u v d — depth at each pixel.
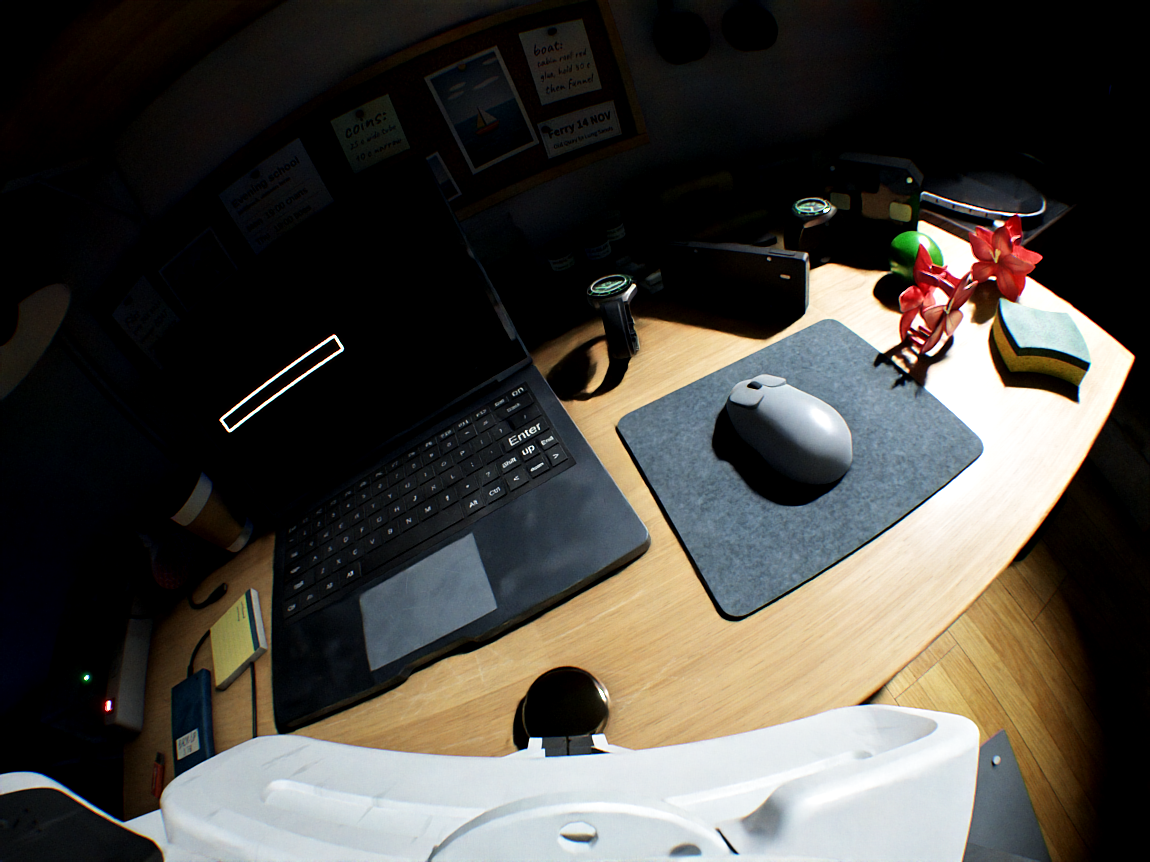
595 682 0.210
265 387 0.335
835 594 0.209
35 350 0.167
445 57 0.376
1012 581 0.664
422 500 0.335
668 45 0.410
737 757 0.093
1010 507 0.192
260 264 0.297
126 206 0.302
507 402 0.382
